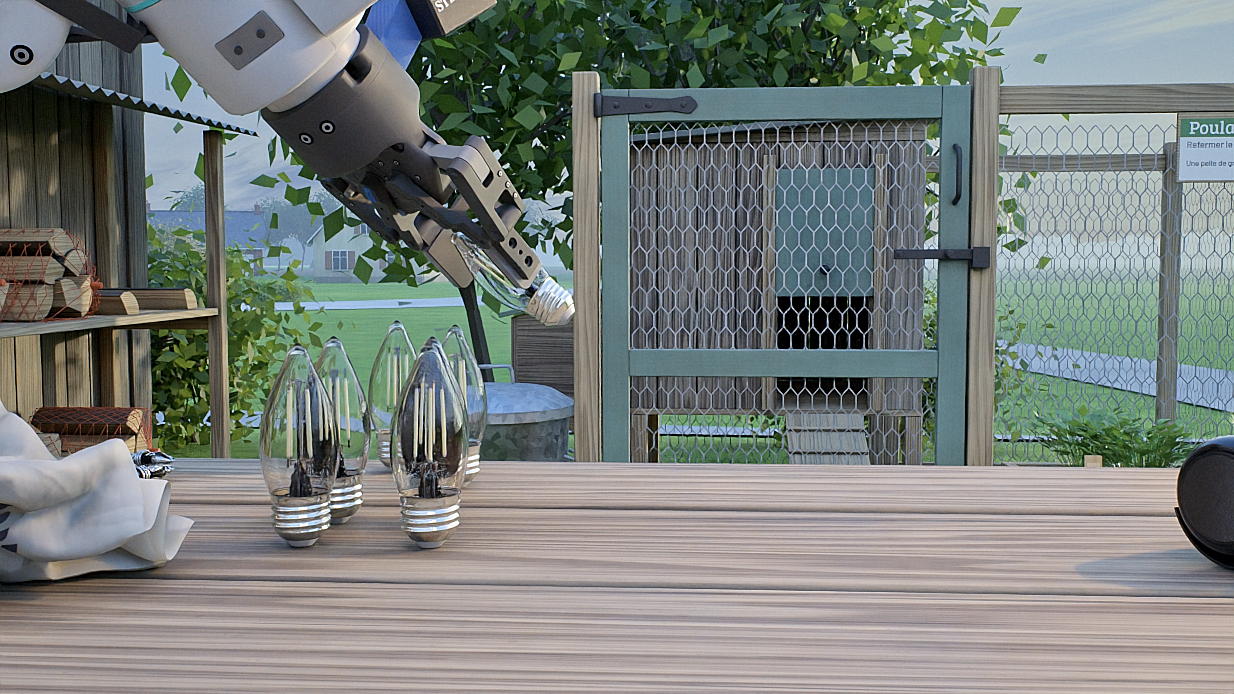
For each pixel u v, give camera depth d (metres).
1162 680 0.368
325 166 0.653
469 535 0.565
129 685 0.365
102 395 4.197
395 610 0.443
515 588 0.473
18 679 0.371
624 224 2.676
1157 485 0.680
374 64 0.637
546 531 0.573
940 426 2.656
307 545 0.542
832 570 0.499
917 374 2.652
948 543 0.546
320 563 0.513
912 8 6.301
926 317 6.919
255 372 6.111
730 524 0.587
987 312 2.631
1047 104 2.607
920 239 3.515
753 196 3.541
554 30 5.108
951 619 0.431
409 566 0.507
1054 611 0.440
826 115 2.628
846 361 2.661
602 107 2.658
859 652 0.395
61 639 0.410
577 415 2.713
